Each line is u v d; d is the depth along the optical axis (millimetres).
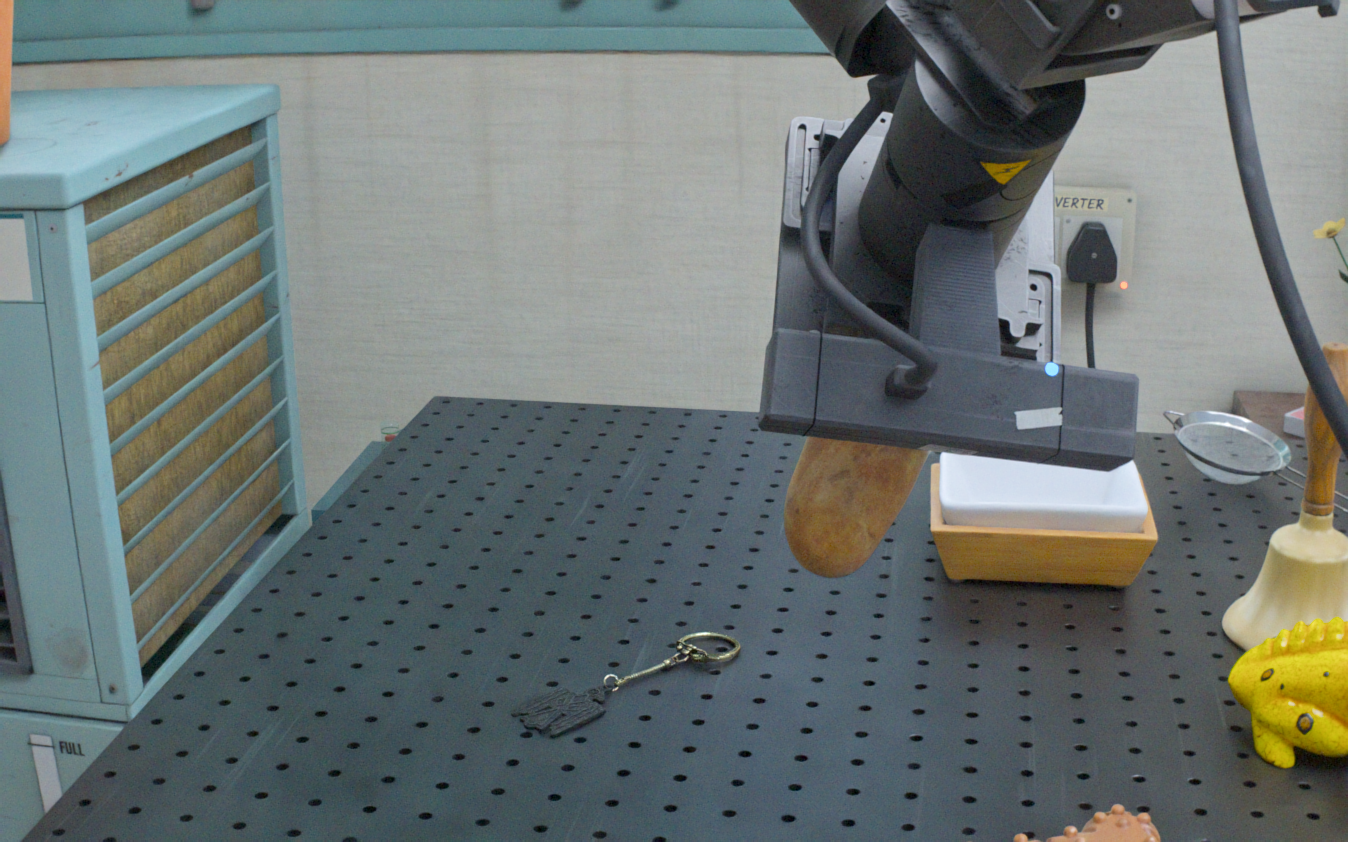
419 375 1842
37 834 676
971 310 550
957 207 548
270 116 1684
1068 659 819
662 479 1061
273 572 933
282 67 1749
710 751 745
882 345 539
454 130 1742
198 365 1581
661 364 1792
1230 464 1056
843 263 609
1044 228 647
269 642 850
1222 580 901
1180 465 1069
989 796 702
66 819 688
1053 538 879
